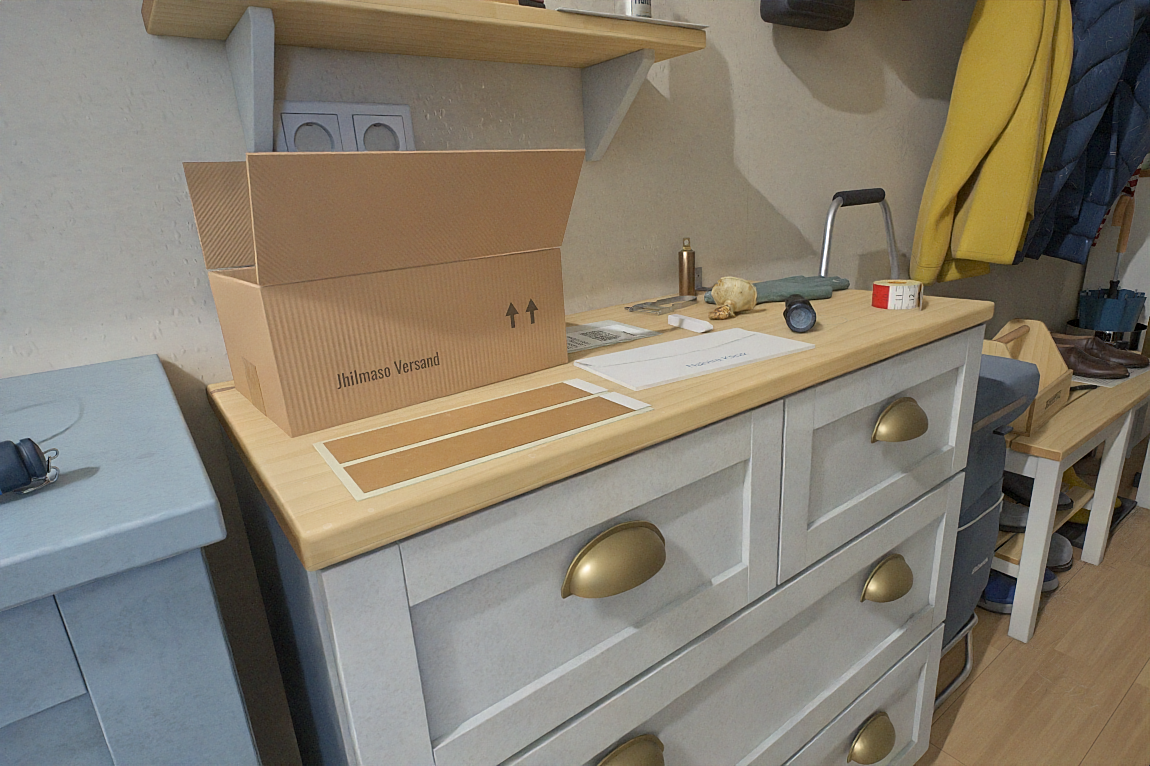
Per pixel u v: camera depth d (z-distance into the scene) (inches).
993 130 45.04
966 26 53.82
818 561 26.97
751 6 38.58
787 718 28.43
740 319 30.89
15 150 20.60
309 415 18.80
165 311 23.90
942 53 52.49
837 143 46.59
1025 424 50.31
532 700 18.18
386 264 19.24
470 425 18.53
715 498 21.88
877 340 25.47
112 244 22.55
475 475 15.35
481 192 19.67
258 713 29.35
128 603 11.27
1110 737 44.06
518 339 23.10
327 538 13.29
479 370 22.29
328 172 16.34
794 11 36.89
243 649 28.32
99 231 22.27
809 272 47.89
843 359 24.00
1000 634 54.17
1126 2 47.47
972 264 52.32
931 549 34.32
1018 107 44.68
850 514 27.35
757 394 21.23
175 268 23.81
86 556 10.35
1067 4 44.59
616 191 35.39
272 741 30.05
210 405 24.76
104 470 12.96
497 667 17.53
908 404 27.70
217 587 27.10
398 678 15.30
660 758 21.51
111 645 11.26
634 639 20.37
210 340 24.99
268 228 16.33
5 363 21.53
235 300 20.12
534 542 16.99
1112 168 55.12
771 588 24.73
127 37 21.65
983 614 56.68
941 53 52.39
